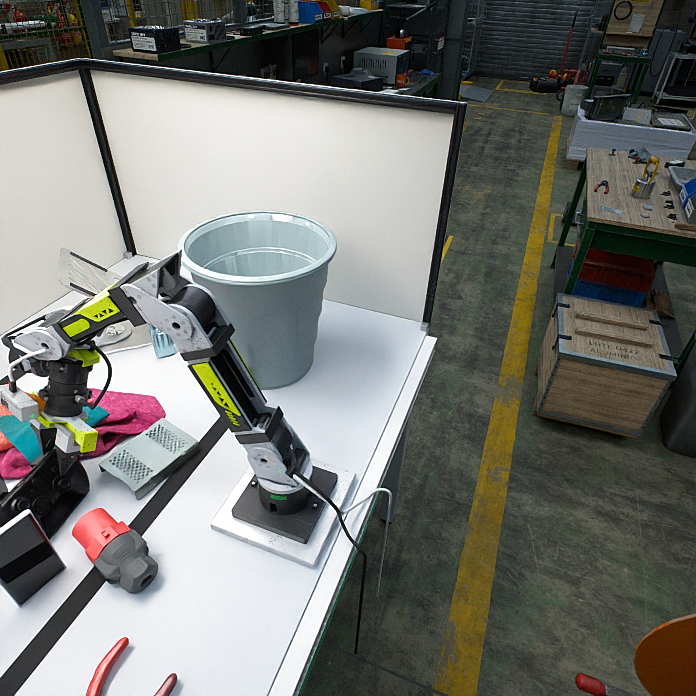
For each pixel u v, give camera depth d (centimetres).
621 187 249.4
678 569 176.8
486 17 896.4
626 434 214.1
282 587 77.2
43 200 126.6
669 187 251.8
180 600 75.1
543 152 572.0
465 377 255.2
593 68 718.2
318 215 128.0
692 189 235.1
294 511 83.6
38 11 647.4
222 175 131.5
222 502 88.8
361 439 101.6
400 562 175.3
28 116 117.5
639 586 171.4
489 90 841.5
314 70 359.8
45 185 126.1
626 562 178.2
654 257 223.5
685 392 210.8
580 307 226.6
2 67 353.2
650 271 268.8
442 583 169.9
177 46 217.6
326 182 121.9
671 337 259.6
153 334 114.7
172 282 68.0
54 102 122.8
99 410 98.1
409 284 130.0
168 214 146.0
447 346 275.3
